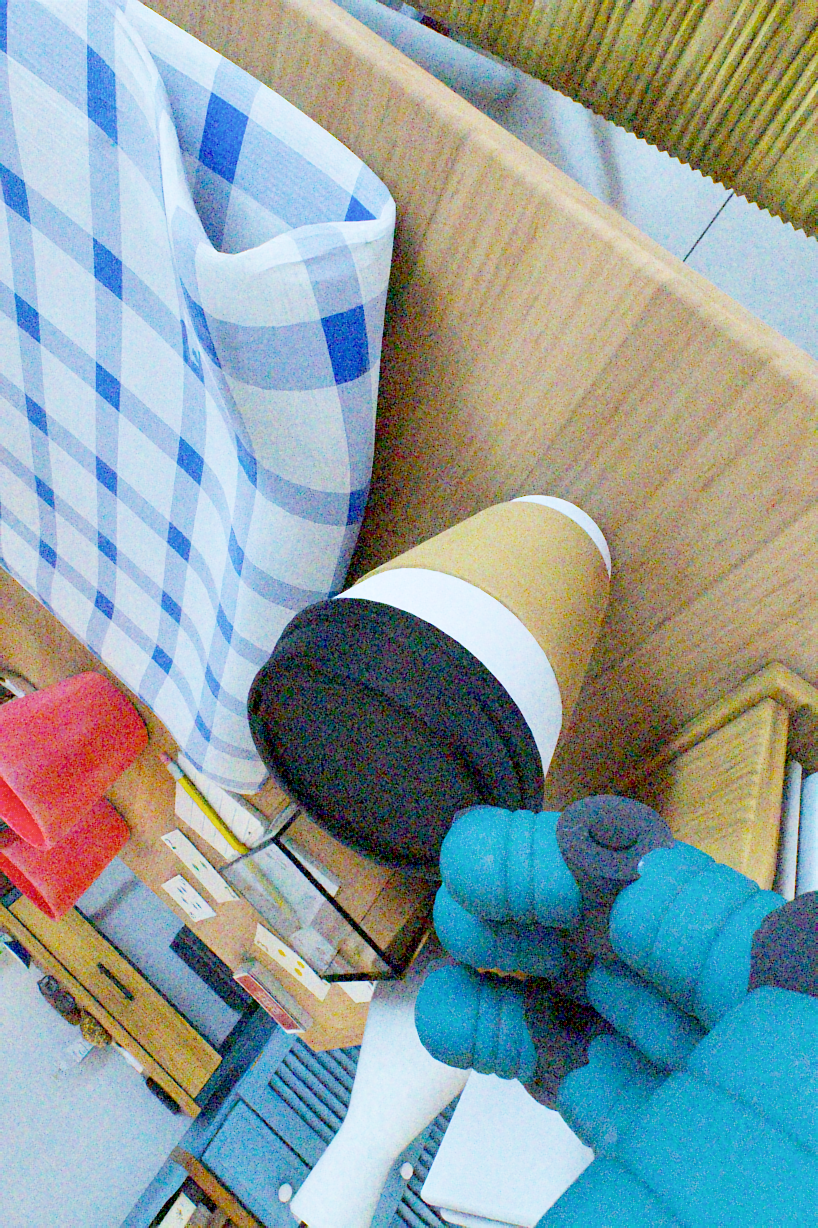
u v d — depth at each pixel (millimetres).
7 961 1786
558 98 714
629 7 324
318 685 107
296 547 199
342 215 163
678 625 177
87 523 313
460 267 158
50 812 376
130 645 352
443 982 93
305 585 212
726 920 60
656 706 196
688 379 143
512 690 104
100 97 173
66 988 1578
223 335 136
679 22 316
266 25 154
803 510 145
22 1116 1612
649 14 319
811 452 138
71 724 398
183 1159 1483
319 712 111
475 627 108
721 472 150
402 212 159
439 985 93
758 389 137
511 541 137
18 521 355
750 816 131
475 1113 174
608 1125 78
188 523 262
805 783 167
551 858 73
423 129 147
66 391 262
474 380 172
